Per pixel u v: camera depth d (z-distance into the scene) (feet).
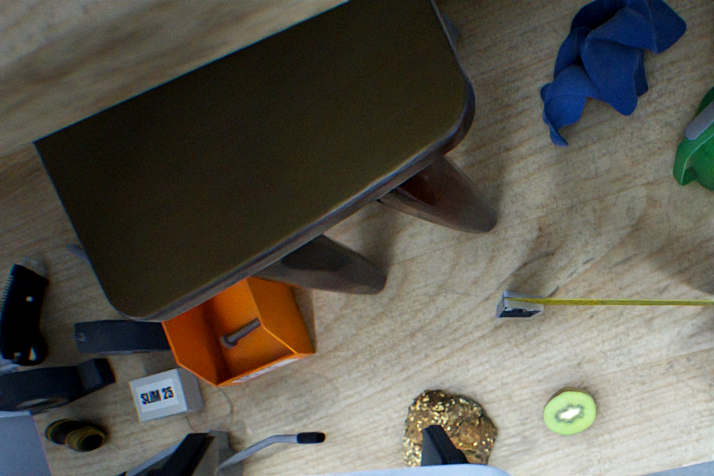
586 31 1.331
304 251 1.175
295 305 1.714
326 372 1.733
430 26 0.833
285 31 0.901
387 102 0.873
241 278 1.008
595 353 1.559
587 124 1.491
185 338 1.656
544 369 1.593
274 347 1.744
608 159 1.490
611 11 1.361
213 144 0.953
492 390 1.632
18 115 0.455
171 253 0.985
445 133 0.855
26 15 0.390
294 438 1.639
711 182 1.373
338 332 1.709
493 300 1.599
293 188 0.934
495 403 1.635
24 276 1.825
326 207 0.925
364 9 0.860
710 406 1.513
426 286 1.635
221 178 0.957
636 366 1.540
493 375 1.626
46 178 1.856
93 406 1.928
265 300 1.579
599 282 1.533
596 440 1.587
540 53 1.493
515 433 1.633
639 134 1.467
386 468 1.731
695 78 1.424
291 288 1.723
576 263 1.540
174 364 1.841
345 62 0.882
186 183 0.969
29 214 1.886
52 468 1.996
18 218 1.897
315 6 0.418
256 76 0.923
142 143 0.974
